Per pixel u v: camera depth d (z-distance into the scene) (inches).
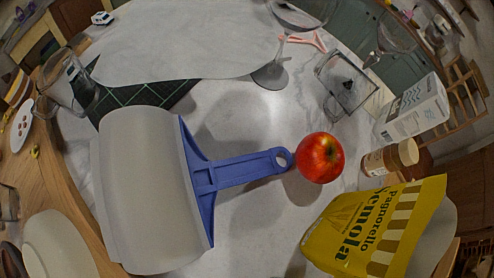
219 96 10.09
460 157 35.28
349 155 10.21
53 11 17.00
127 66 9.72
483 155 19.14
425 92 6.39
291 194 8.86
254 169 8.20
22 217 4.02
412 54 33.40
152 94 9.37
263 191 8.71
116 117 4.94
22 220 3.94
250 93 10.47
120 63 9.73
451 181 37.03
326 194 9.13
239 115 9.87
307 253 6.83
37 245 2.80
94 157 5.84
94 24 10.69
